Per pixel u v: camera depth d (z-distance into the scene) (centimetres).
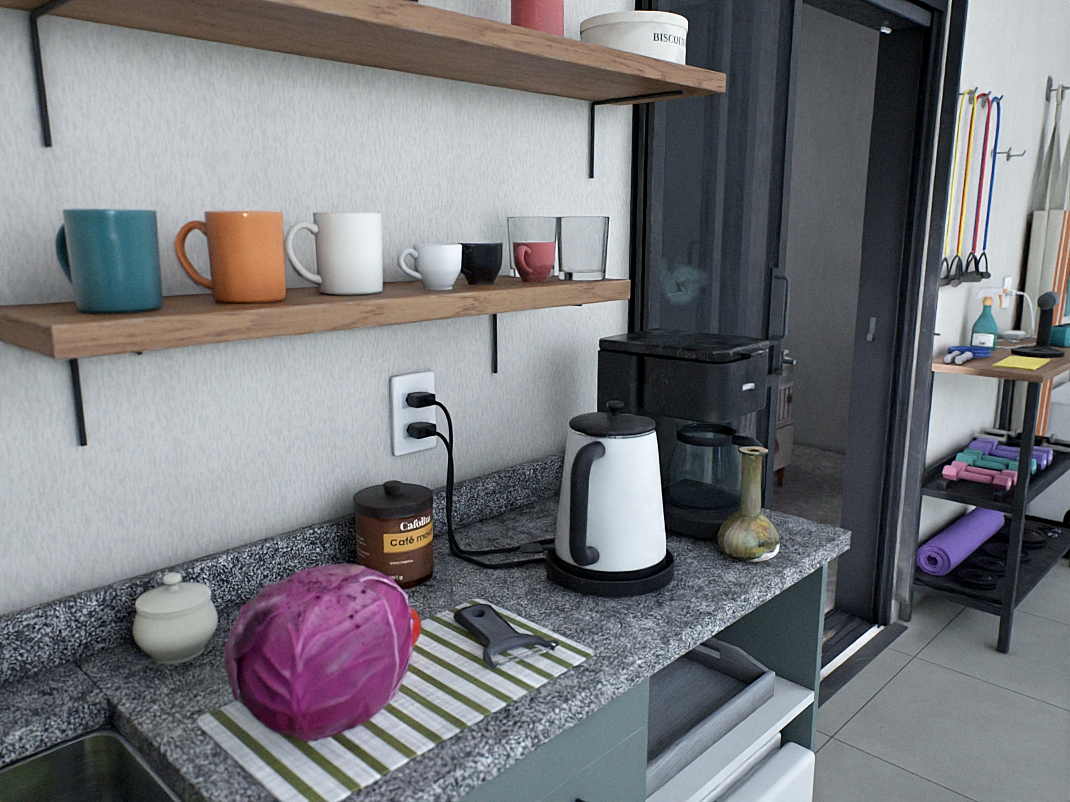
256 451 109.6
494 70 116.0
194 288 100.7
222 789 73.3
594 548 110.0
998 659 270.6
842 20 472.2
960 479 293.3
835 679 257.6
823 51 482.0
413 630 92.8
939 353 293.0
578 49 110.8
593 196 150.4
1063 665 267.3
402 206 120.8
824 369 509.3
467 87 126.3
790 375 428.6
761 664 138.5
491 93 129.9
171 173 97.0
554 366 149.3
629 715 96.5
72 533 94.8
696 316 172.7
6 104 84.6
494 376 138.9
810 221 501.9
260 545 109.6
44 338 71.9
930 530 313.0
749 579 115.7
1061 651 275.9
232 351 105.3
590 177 148.4
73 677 91.3
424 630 100.8
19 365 88.6
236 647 75.3
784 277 190.4
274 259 89.1
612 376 134.4
